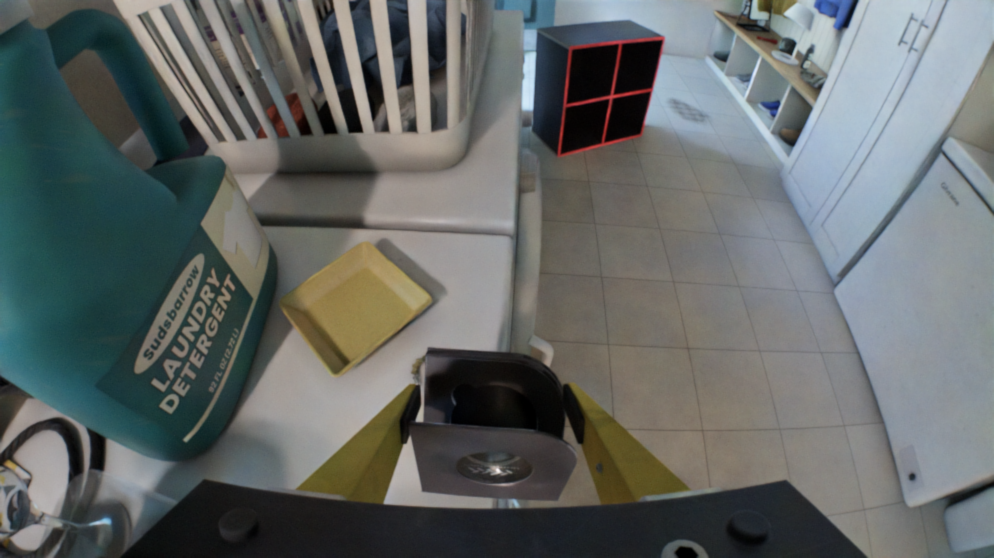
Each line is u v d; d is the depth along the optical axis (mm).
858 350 1218
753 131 2209
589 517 52
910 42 842
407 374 261
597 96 1862
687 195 1822
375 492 99
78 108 135
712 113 2345
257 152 390
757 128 2234
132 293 160
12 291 105
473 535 50
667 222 1710
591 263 1584
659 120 2278
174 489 212
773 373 1215
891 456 944
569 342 1368
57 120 120
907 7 814
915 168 922
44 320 118
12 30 95
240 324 251
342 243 341
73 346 132
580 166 1992
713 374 1242
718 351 1294
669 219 1721
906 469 838
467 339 275
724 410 1158
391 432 120
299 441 234
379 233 346
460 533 51
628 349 1333
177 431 198
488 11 501
